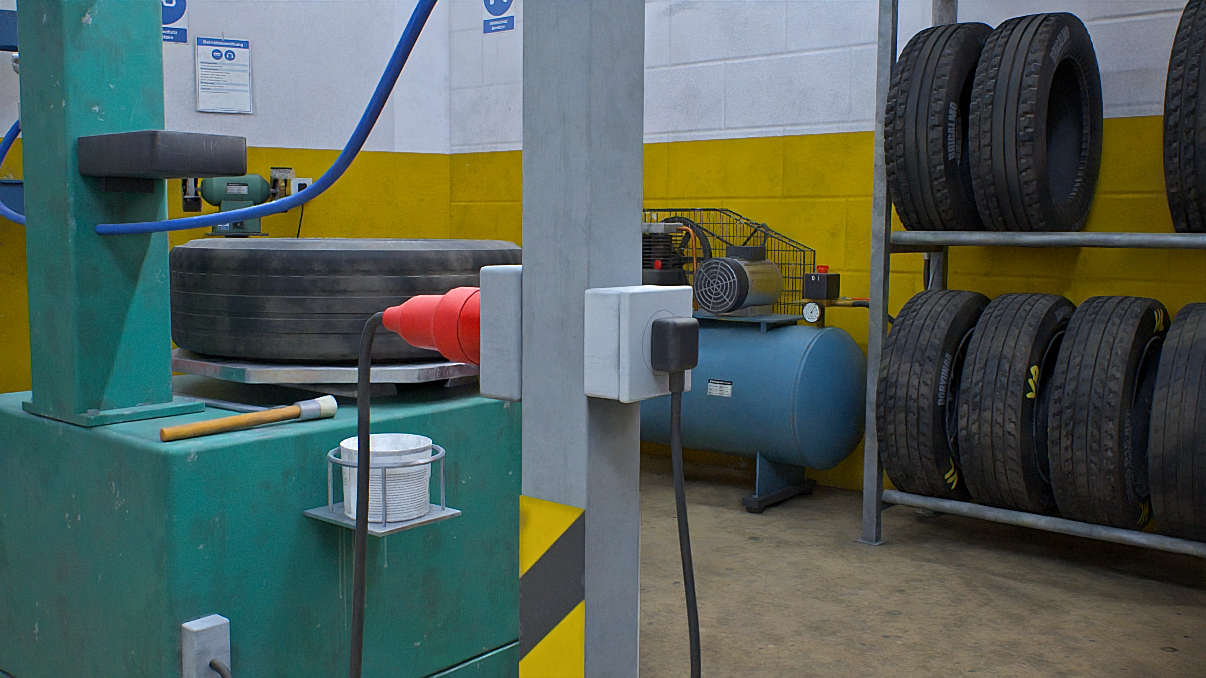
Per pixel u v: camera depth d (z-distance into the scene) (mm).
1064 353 2716
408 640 1628
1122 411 2610
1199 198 2511
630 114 855
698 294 3519
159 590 1345
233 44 4494
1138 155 3115
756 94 3893
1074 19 2868
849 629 2440
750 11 3886
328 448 1492
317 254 1582
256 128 4571
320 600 1499
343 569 1526
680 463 826
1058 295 2962
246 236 4221
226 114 4518
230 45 4490
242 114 4543
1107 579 2809
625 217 859
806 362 3288
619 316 805
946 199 2889
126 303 1496
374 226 4808
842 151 3696
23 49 1482
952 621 2496
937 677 2181
